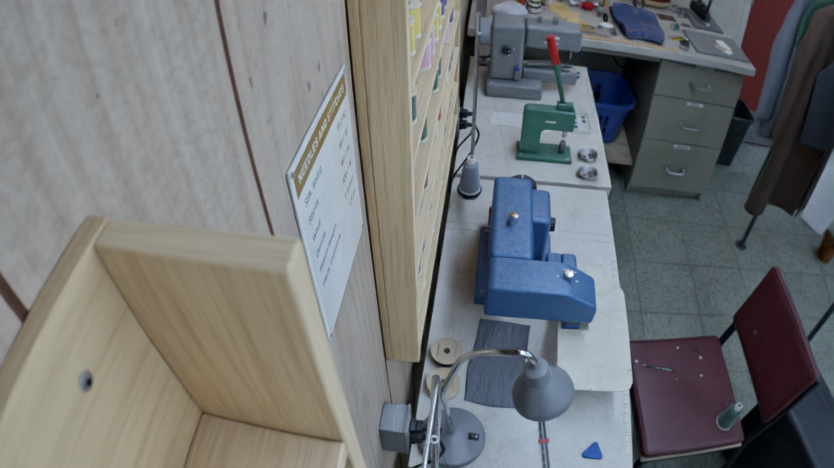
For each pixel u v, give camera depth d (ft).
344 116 1.656
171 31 0.682
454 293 4.671
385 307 2.607
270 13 1.023
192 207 0.819
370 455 2.688
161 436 0.665
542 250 4.576
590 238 5.092
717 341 5.331
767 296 4.526
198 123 0.808
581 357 3.814
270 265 0.494
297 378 0.638
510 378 4.068
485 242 4.925
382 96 1.777
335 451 0.754
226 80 0.883
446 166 3.953
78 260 0.498
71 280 0.481
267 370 0.636
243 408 0.744
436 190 3.303
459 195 5.541
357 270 2.090
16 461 0.367
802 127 5.622
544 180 5.692
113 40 0.553
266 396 0.695
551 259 4.497
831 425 4.198
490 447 3.667
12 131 0.408
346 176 1.756
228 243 0.514
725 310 7.367
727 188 9.356
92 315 0.520
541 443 3.664
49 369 0.439
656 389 4.960
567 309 3.778
